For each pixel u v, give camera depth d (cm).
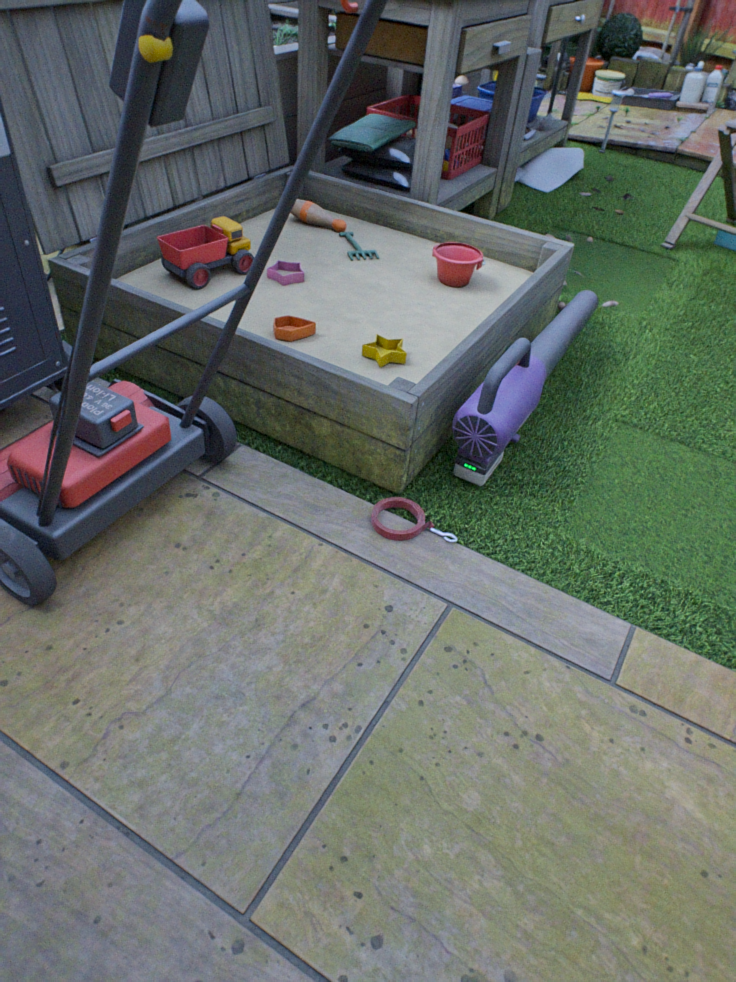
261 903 86.1
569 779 101.1
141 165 179.9
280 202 94.8
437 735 104.8
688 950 85.6
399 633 118.7
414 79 275.6
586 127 381.0
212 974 80.2
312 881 88.4
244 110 206.1
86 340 77.9
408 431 134.3
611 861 92.9
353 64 79.4
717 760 105.3
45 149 156.7
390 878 89.4
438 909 87.1
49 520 112.3
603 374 190.7
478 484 149.0
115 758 98.5
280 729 103.7
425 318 176.3
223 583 124.1
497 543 137.5
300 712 106.1
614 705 111.2
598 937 86.0
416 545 134.9
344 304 179.2
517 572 131.5
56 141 158.5
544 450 162.8
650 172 340.3
